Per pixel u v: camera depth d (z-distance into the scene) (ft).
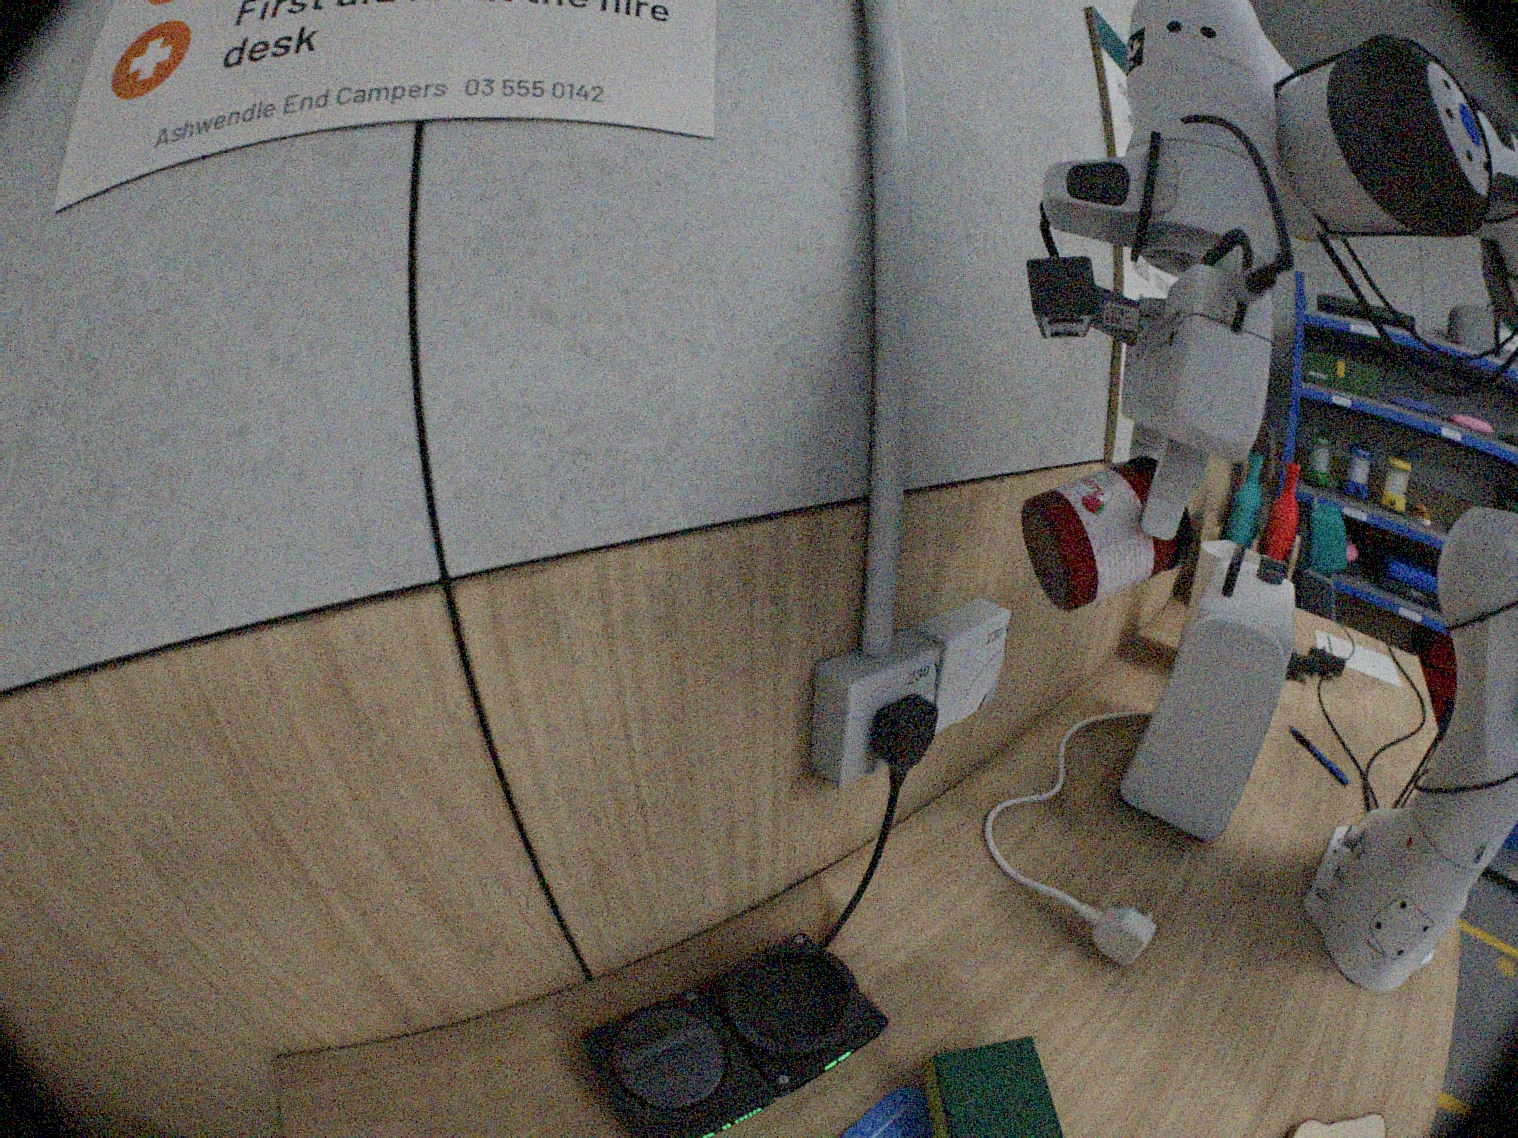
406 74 0.390
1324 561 2.927
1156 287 1.598
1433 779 0.541
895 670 1.073
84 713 0.330
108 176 0.188
